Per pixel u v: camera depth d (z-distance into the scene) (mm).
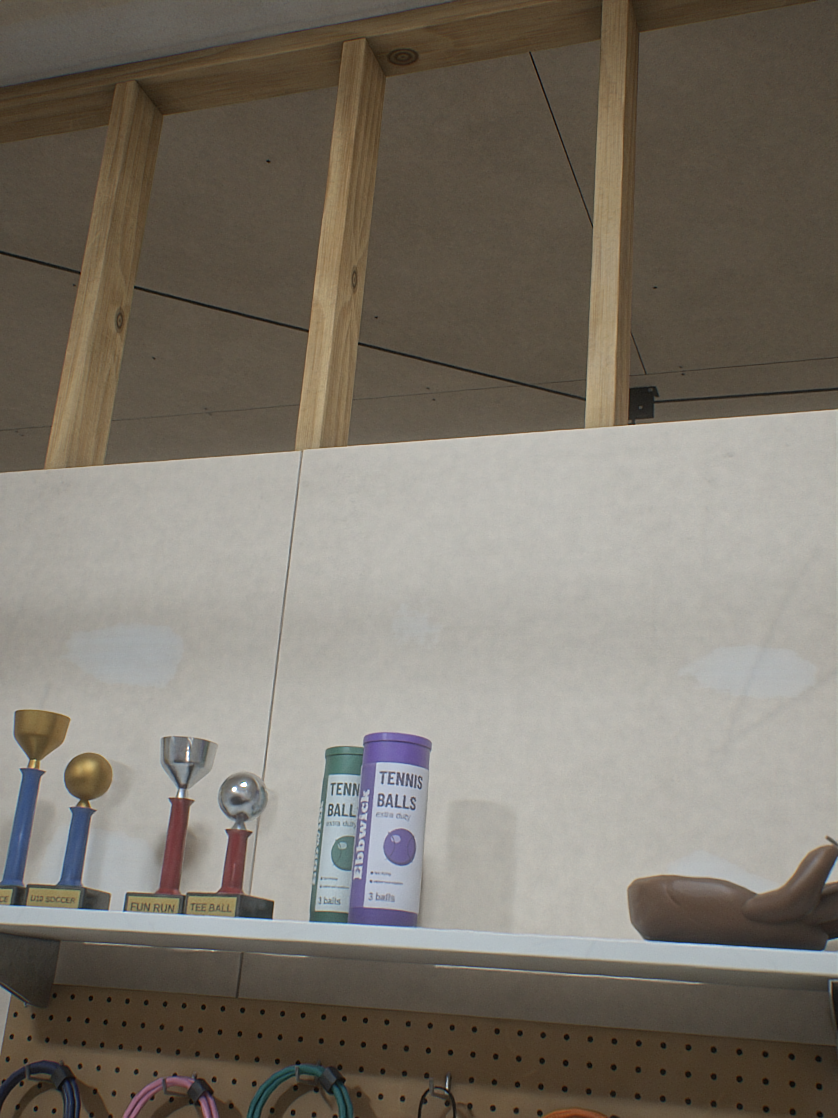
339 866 1444
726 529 1544
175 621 1752
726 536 1541
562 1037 1387
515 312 2823
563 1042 1385
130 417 3483
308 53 2065
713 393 3099
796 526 1517
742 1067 1321
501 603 1606
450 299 2794
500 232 2547
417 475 1707
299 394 3275
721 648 1497
